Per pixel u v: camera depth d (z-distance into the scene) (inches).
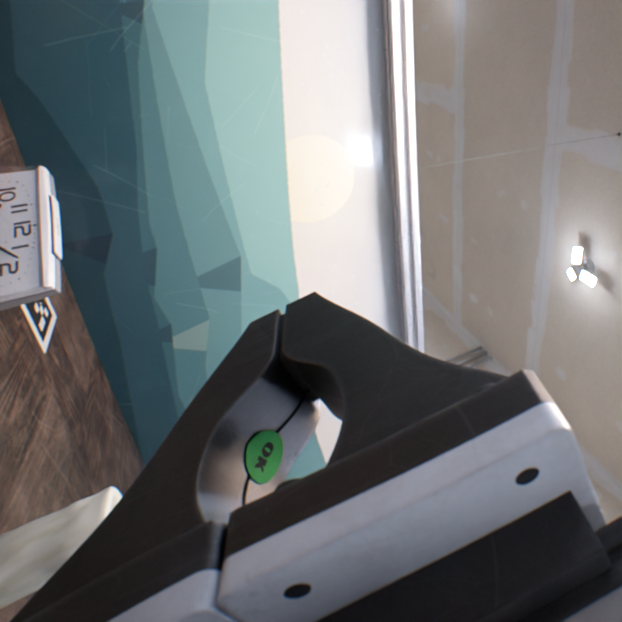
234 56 28.44
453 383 2.88
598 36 104.11
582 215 121.19
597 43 104.83
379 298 40.35
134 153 27.24
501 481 1.99
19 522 16.42
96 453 24.87
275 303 35.51
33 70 23.34
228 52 28.18
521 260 149.00
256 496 3.42
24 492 17.08
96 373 28.44
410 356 3.25
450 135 171.61
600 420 130.08
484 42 142.04
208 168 29.86
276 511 2.05
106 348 29.91
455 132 168.12
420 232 212.33
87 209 26.81
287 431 3.88
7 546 11.79
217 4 26.92
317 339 3.86
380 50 33.22
